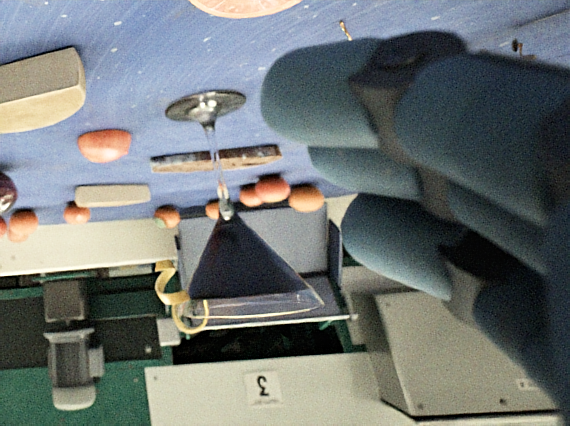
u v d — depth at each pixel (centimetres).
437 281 6.3
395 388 112.5
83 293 133.3
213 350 185.9
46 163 57.9
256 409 125.6
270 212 109.2
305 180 90.8
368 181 6.6
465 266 5.9
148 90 37.7
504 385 105.3
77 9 25.3
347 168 6.7
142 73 34.3
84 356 126.8
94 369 125.2
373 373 123.9
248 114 46.4
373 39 5.5
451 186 5.5
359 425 120.4
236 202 114.0
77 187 73.3
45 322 143.8
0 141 47.2
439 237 6.3
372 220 7.0
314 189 92.9
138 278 143.3
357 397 122.6
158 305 136.7
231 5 21.5
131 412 130.6
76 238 125.5
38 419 134.1
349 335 128.0
